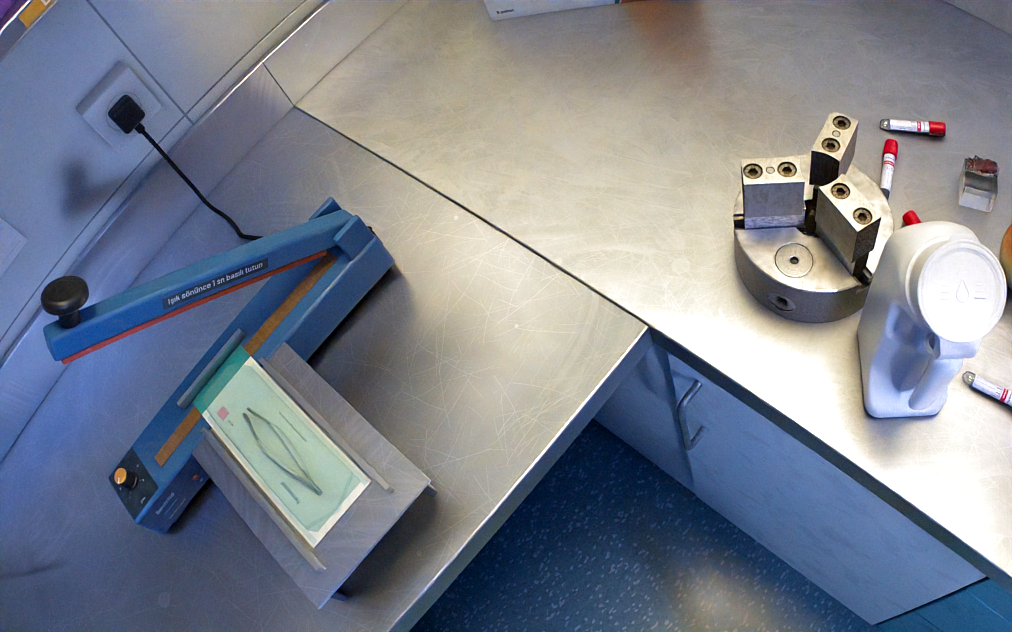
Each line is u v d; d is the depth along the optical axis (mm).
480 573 1589
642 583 1488
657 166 810
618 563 1520
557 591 1529
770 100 809
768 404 667
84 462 865
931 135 733
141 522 731
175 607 739
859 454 622
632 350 731
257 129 1005
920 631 996
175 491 751
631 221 788
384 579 694
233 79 941
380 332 814
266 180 977
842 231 589
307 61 1002
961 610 769
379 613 680
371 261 806
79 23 714
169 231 982
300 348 794
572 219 809
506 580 1568
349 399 789
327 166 952
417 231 860
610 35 920
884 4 832
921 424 615
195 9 830
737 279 727
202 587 741
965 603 739
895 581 888
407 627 695
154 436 767
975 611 732
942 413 612
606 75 889
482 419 738
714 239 753
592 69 900
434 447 739
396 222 875
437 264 832
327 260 797
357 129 967
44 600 793
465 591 1580
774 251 659
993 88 736
